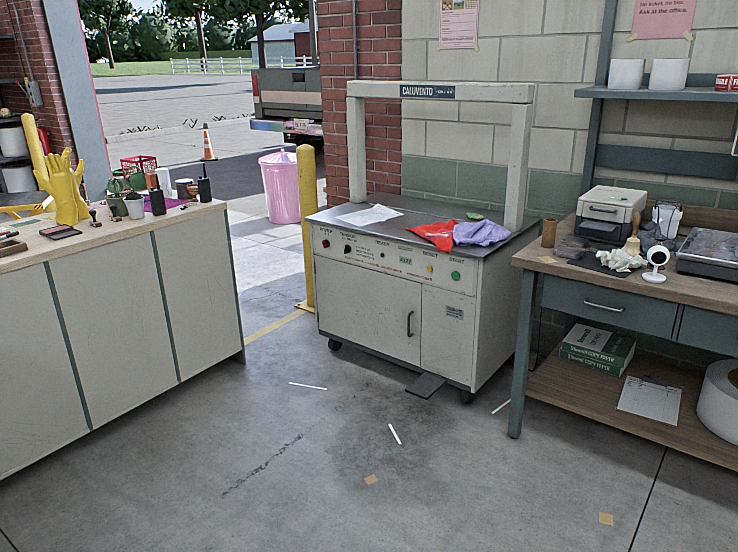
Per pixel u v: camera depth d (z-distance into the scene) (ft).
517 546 6.000
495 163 9.089
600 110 7.611
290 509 6.562
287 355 9.895
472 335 7.683
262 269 13.844
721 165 7.024
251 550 6.033
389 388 8.857
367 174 10.861
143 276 7.647
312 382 9.069
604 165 7.914
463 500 6.629
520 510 6.465
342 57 10.326
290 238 16.090
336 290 9.142
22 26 17.885
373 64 9.966
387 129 10.234
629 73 6.733
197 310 8.539
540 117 8.378
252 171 25.300
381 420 8.097
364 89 8.784
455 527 6.258
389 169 10.486
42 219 7.805
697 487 6.730
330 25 10.257
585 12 7.535
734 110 6.848
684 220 7.445
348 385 8.964
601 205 6.717
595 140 7.773
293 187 17.033
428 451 7.450
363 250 8.462
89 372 7.313
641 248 6.475
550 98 8.196
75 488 6.961
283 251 15.056
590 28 7.559
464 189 9.606
